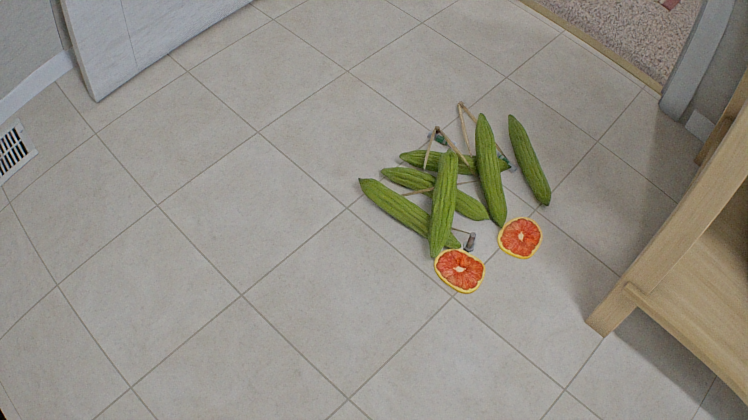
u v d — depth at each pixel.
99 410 0.781
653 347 0.899
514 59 1.249
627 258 0.992
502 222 0.996
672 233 0.673
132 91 1.132
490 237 0.998
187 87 1.144
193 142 1.068
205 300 0.901
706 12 0.967
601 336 0.908
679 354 0.892
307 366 0.856
